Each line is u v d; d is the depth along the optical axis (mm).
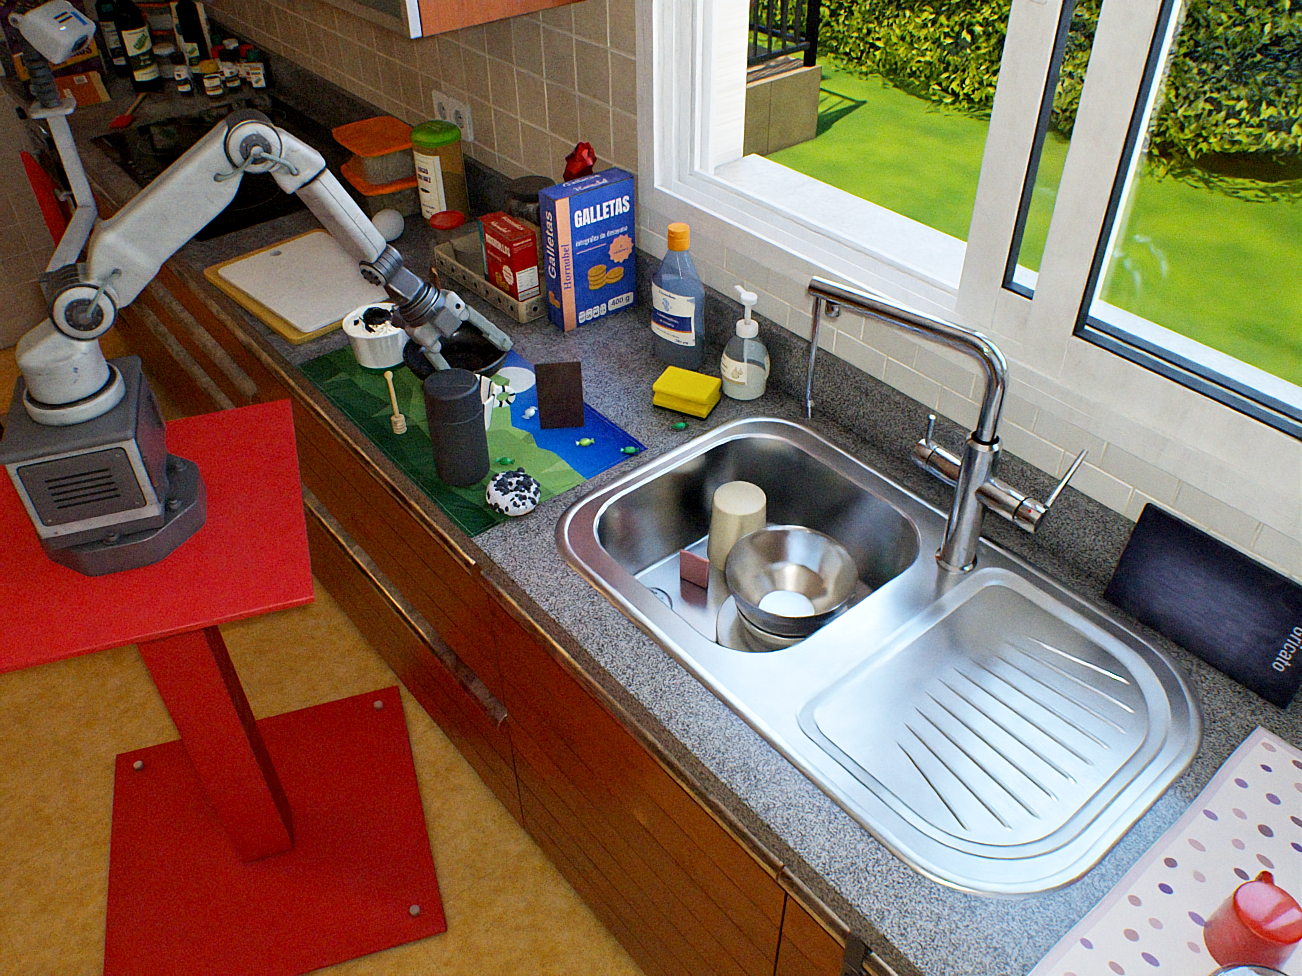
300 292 1944
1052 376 1317
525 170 2097
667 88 1711
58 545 1385
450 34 2105
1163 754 1141
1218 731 1167
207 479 1579
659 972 1656
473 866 1988
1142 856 1041
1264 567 1164
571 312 1846
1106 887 1022
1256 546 1180
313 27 2613
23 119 3115
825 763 1141
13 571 1424
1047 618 1313
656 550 1614
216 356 2272
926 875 1035
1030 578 1360
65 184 3045
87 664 2392
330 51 2592
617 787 1449
